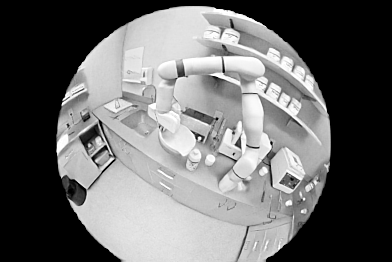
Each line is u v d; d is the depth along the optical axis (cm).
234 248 80.6
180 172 65.8
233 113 90.0
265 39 33.1
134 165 109.8
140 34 61.9
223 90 81.2
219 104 90.8
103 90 97.1
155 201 120.3
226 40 39.8
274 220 66.3
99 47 44.3
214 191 60.2
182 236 91.8
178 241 85.4
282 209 51.2
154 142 79.7
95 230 51.7
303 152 69.3
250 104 33.1
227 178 54.3
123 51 83.2
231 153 80.4
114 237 60.5
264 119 78.6
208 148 87.8
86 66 47.0
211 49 61.0
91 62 50.3
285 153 70.3
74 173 60.2
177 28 52.8
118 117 93.8
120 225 77.9
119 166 141.3
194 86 89.6
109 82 99.5
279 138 79.8
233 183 51.9
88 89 71.1
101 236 50.5
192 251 76.6
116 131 78.3
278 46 31.3
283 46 26.6
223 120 98.7
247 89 33.5
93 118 83.3
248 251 60.6
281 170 65.0
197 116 82.9
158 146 77.7
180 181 76.4
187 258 67.3
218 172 71.7
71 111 57.3
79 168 69.0
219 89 82.1
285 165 62.0
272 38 26.2
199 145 88.2
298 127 62.3
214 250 79.4
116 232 67.6
